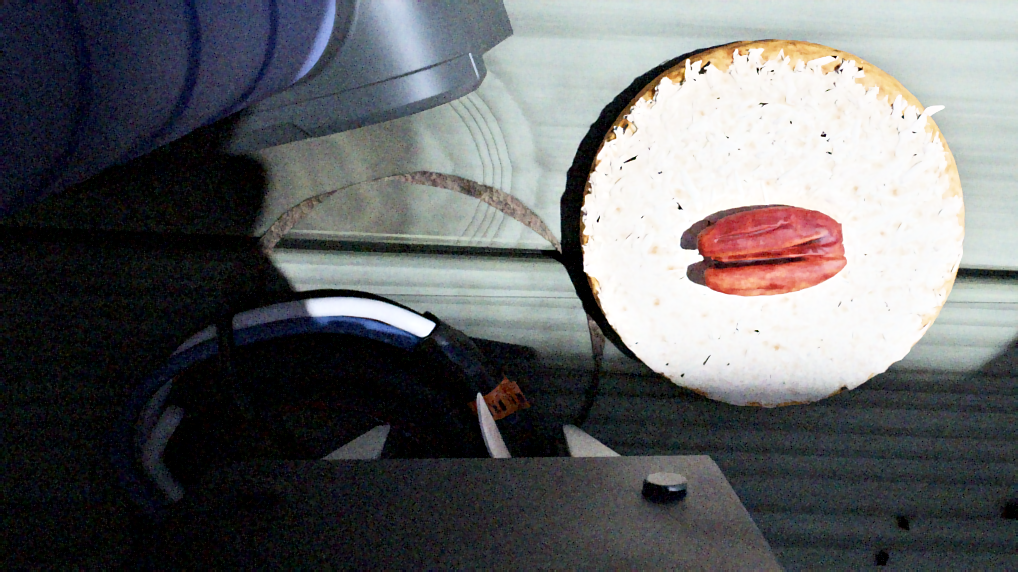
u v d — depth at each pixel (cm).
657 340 20.6
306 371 20.3
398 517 12.9
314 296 21.3
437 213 21.0
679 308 20.5
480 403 18.3
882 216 20.1
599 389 22.2
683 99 19.5
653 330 20.6
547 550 12.2
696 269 20.3
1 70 8.2
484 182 20.9
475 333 21.7
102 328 21.3
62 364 21.4
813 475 22.9
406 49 16.1
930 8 20.5
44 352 21.4
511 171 20.9
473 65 17.1
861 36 20.6
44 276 21.0
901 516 23.3
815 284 19.7
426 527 12.6
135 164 17.7
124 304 21.2
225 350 20.3
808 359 20.9
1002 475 23.2
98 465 22.0
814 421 22.6
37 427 21.8
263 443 22.1
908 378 22.5
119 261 21.0
